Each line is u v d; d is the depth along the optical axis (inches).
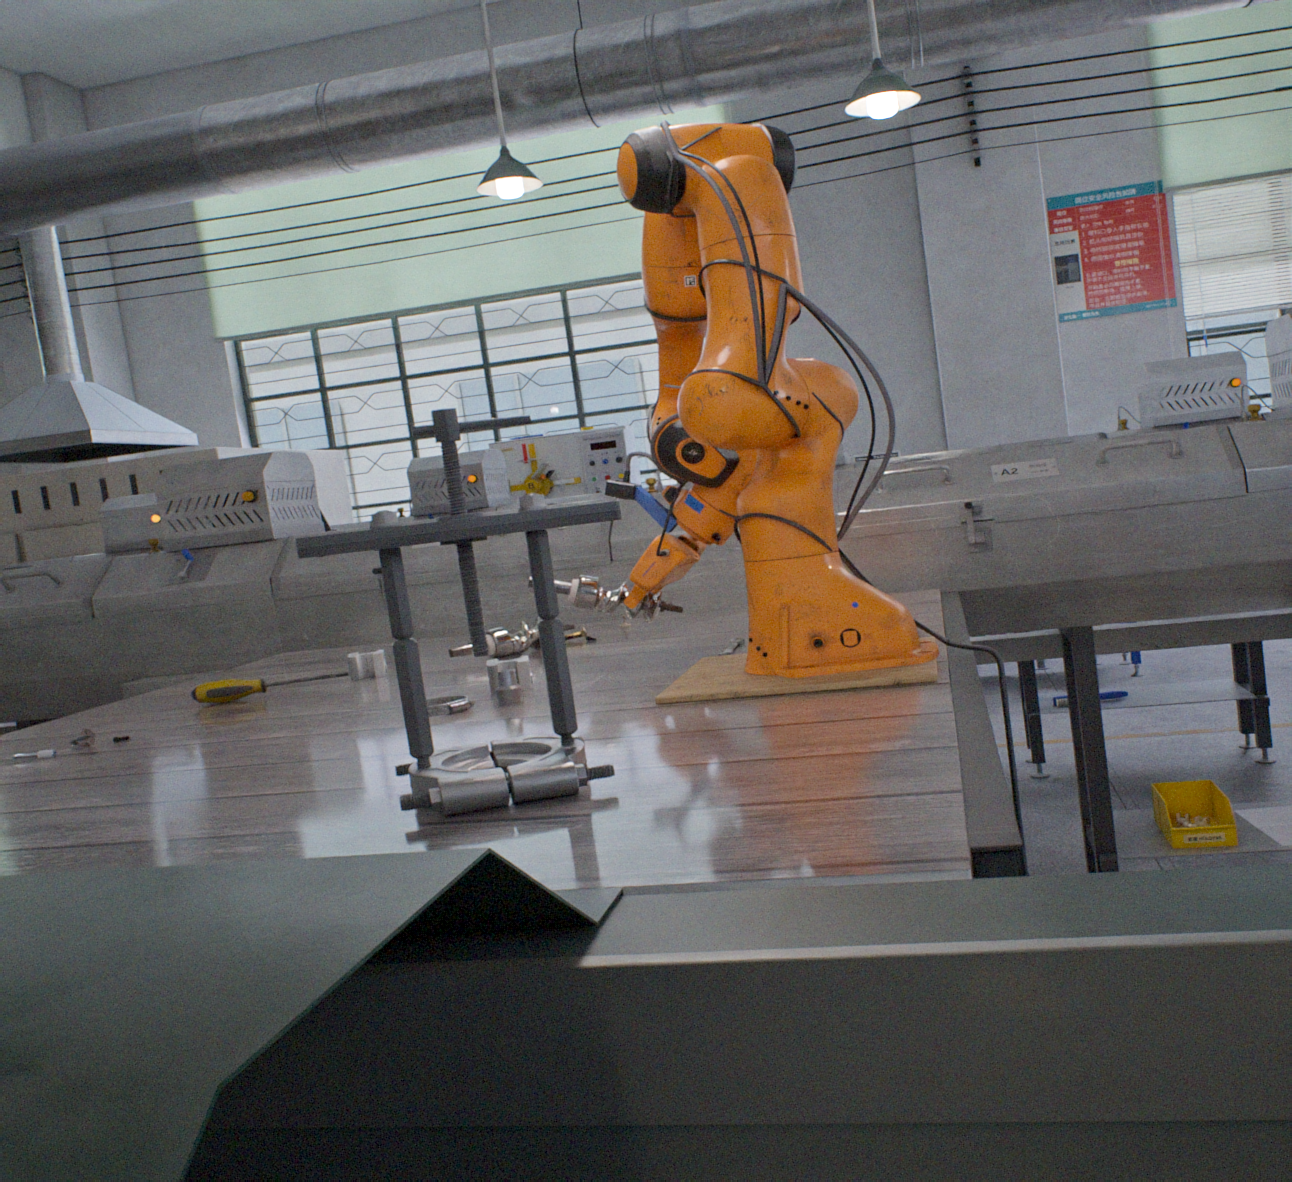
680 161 55.24
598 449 241.75
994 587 95.18
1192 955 18.75
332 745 53.41
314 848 36.02
